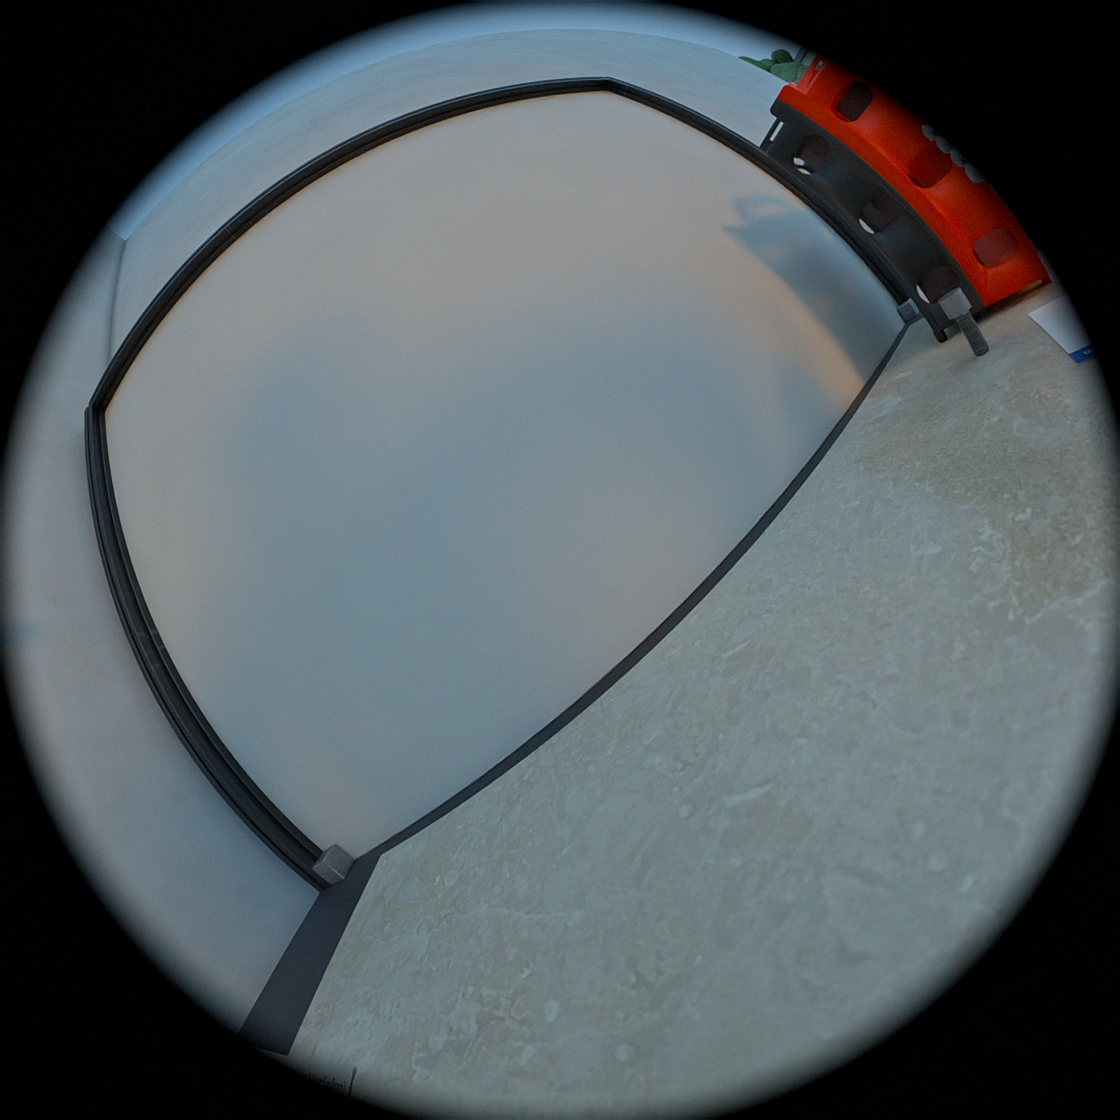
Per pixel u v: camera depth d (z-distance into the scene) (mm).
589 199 295
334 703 278
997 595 57
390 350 279
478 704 292
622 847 118
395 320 278
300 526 273
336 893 214
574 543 298
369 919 149
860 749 76
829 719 97
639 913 81
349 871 254
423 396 283
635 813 133
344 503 278
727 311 312
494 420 290
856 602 129
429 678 287
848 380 331
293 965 102
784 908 51
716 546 310
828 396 326
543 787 206
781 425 318
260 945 119
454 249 281
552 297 293
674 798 125
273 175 273
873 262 333
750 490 314
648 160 303
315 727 275
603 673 301
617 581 302
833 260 336
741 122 372
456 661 289
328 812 275
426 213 275
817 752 91
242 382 259
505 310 289
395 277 276
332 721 277
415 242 276
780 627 167
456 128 269
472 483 289
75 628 130
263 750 267
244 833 231
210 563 260
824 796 74
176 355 238
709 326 309
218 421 256
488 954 89
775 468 317
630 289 300
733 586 252
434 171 272
